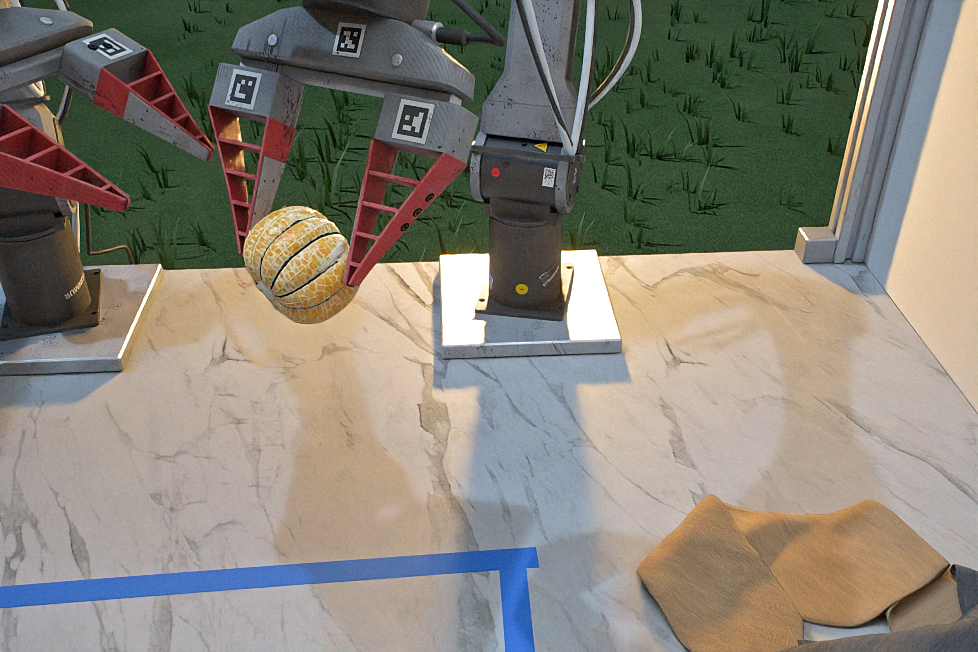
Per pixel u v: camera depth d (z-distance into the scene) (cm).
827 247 93.6
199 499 68.2
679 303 88.9
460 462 71.2
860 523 64.4
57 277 81.3
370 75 44.7
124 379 79.8
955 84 77.2
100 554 64.1
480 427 74.4
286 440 73.3
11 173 42.7
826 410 76.0
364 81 45.6
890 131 87.0
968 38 75.2
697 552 62.0
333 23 45.4
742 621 59.0
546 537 65.0
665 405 76.6
